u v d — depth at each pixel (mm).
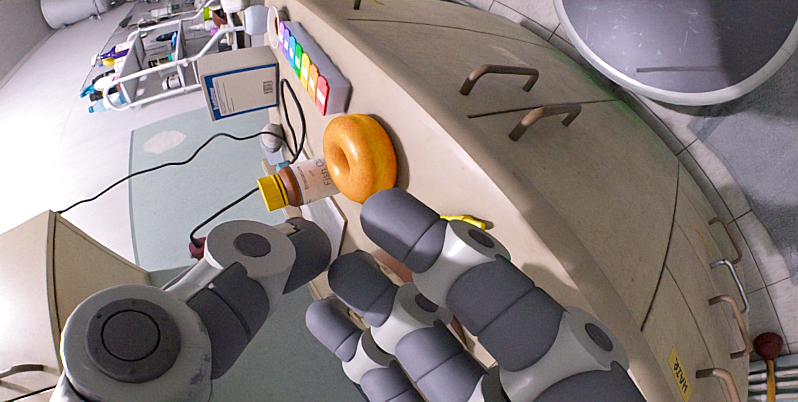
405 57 265
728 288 239
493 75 305
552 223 147
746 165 344
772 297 287
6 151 416
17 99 534
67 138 593
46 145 533
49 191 473
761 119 268
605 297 126
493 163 162
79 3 906
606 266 168
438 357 66
